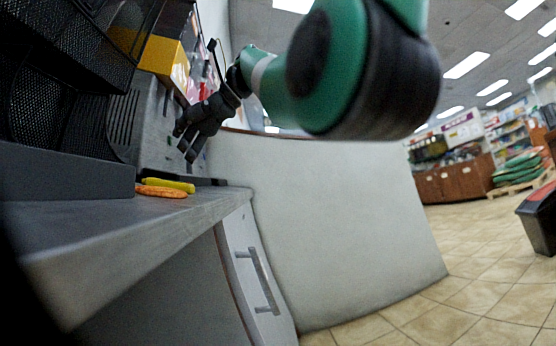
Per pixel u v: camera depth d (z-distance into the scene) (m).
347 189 0.979
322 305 0.343
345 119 0.105
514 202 2.279
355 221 0.867
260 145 0.773
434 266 0.881
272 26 2.571
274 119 0.175
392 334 0.270
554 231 0.788
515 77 8.301
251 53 0.275
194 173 0.302
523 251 0.907
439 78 0.168
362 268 0.656
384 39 0.119
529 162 2.762
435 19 3.698
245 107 4.298
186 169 0.278
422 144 4.684
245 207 0.400
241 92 0.289
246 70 0.243
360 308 0.429
